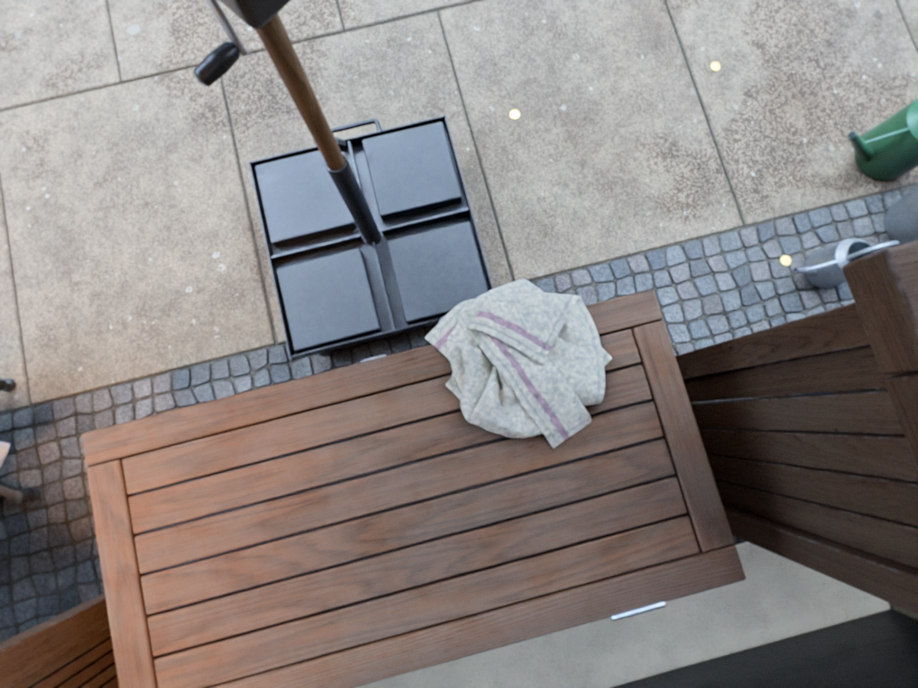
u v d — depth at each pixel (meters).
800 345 0.753
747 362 0.897
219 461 0.809
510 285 0.846
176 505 0.800
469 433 0.814
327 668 0.764
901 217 1.381
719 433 1.095
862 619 1.282
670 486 0.802
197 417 0.817
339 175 0.942
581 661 1.284
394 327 1.254
